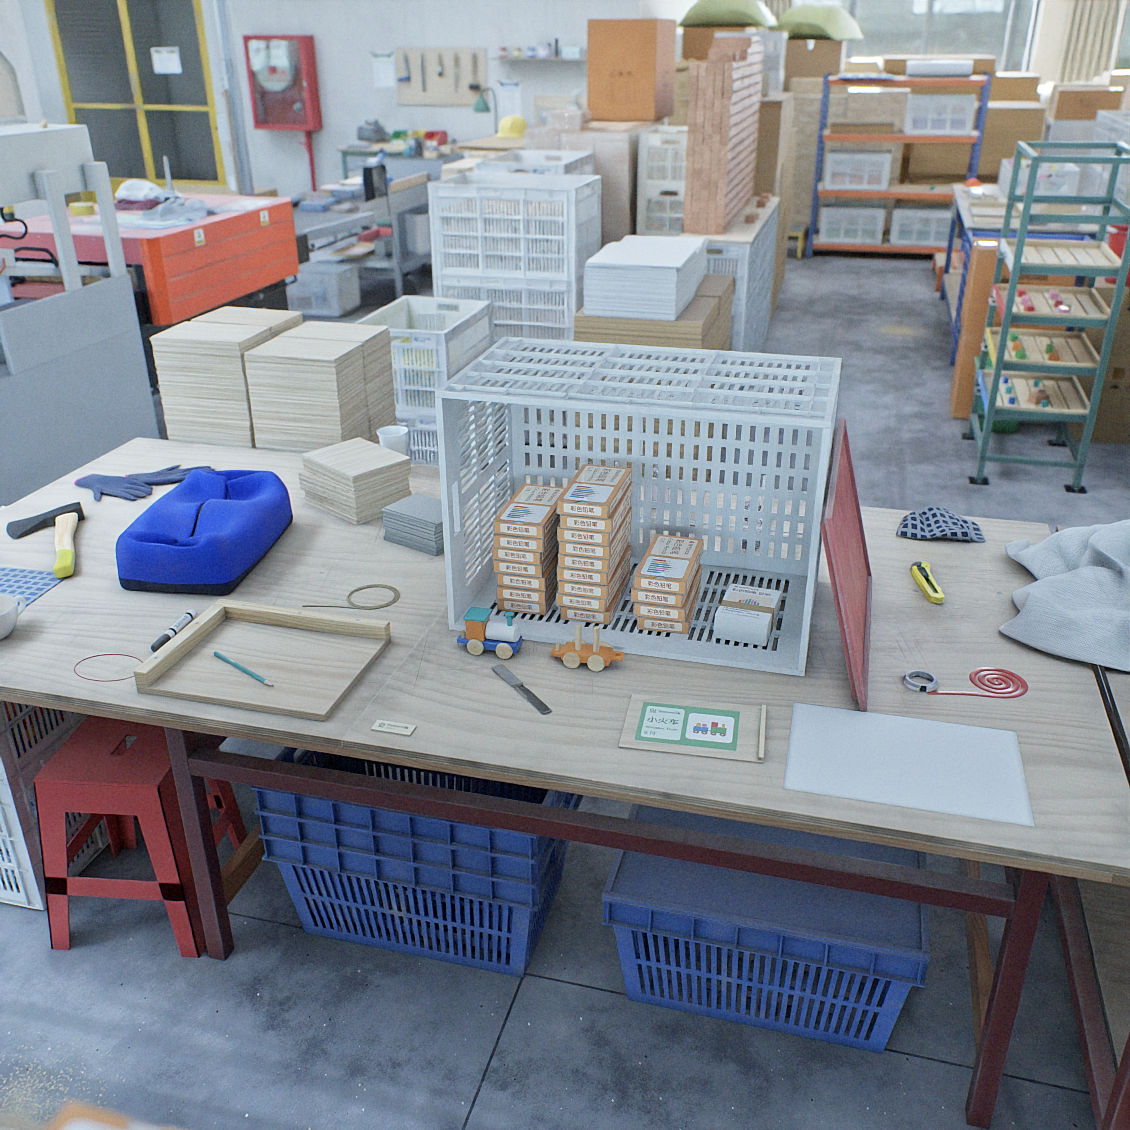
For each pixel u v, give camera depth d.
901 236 9.404
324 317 7.631
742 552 2.434
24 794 2.384
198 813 2.182
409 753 1.770
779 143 6.639
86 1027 2.203
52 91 11.640
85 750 2.316
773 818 1.638
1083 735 1.800
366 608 2.198
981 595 2.245
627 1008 2.235
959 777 1.699
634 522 2.350
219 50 10.958
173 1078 2.094
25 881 2.466
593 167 6.202
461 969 2.329
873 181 9.277
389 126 10.865
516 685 1.940
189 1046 2.159
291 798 2.209
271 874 2.594
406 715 1.858
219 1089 2.072
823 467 1.790
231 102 6.975
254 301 5.742
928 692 1.916
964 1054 2.136
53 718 2.451
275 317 3.218
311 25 10.647
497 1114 2.020
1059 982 2.297
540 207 4.807
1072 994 2.077
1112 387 5.157
